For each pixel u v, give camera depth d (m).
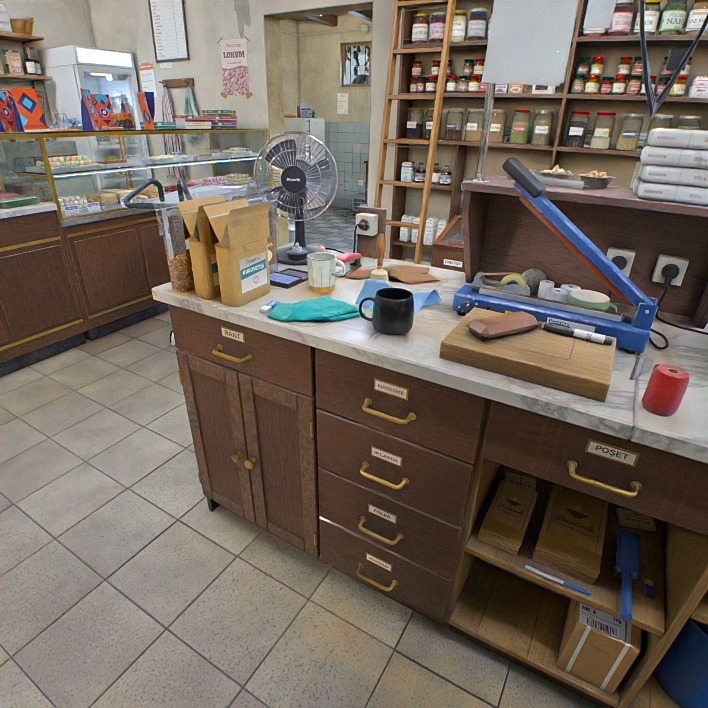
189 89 3.986
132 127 2.987
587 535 1.053
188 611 1.328
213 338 1.224
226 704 1.109
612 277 0.915
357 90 6.738
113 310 2.979
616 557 1.005
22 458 1.907
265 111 3.726
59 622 1.278
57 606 1.321
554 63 0.905
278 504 1.393
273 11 3.339
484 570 1.356
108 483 1.794
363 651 1.238
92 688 1.125
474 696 1.142
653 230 1.101
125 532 1.580
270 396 1.194
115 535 1.567
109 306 2.951
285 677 1.172
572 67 2.416
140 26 4.036
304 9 3.213
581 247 0.923
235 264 1.077
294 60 6.949
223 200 1.193
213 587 1.403
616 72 2.452
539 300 1.019
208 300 1.162
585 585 0.984
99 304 2.878
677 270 1.058
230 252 1.058
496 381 0.825
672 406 0.718
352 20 6.357
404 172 3.146
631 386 0.818
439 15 2.737
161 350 2.850
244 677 1.168
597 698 1.050
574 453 0.813
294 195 1.374
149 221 3.047
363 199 7.228
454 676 1.182
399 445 1.027
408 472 1.047
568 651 1.060
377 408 1.017
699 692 0.961
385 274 1.223
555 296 1.104
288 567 1.476
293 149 1.338
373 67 3.136
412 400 0.957
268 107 3.696
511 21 0.914
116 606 1.332
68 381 2.484
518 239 1.279
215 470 1.510
